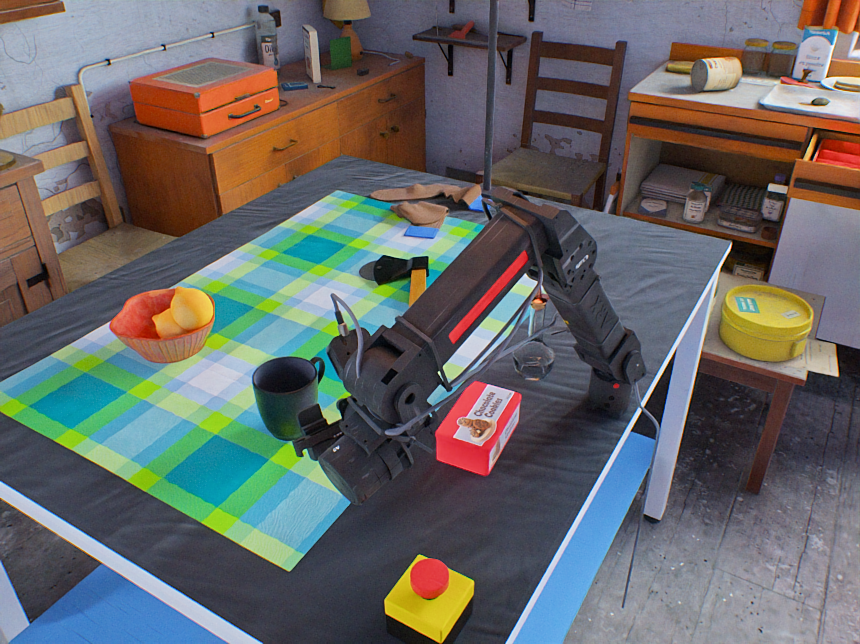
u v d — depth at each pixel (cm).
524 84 309.6
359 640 77.4
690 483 207.4
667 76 251.2
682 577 180.8
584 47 282.4
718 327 198.1
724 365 190.9
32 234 182.6
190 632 141.9
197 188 236.1
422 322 72.1
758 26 256.3
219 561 86.0
